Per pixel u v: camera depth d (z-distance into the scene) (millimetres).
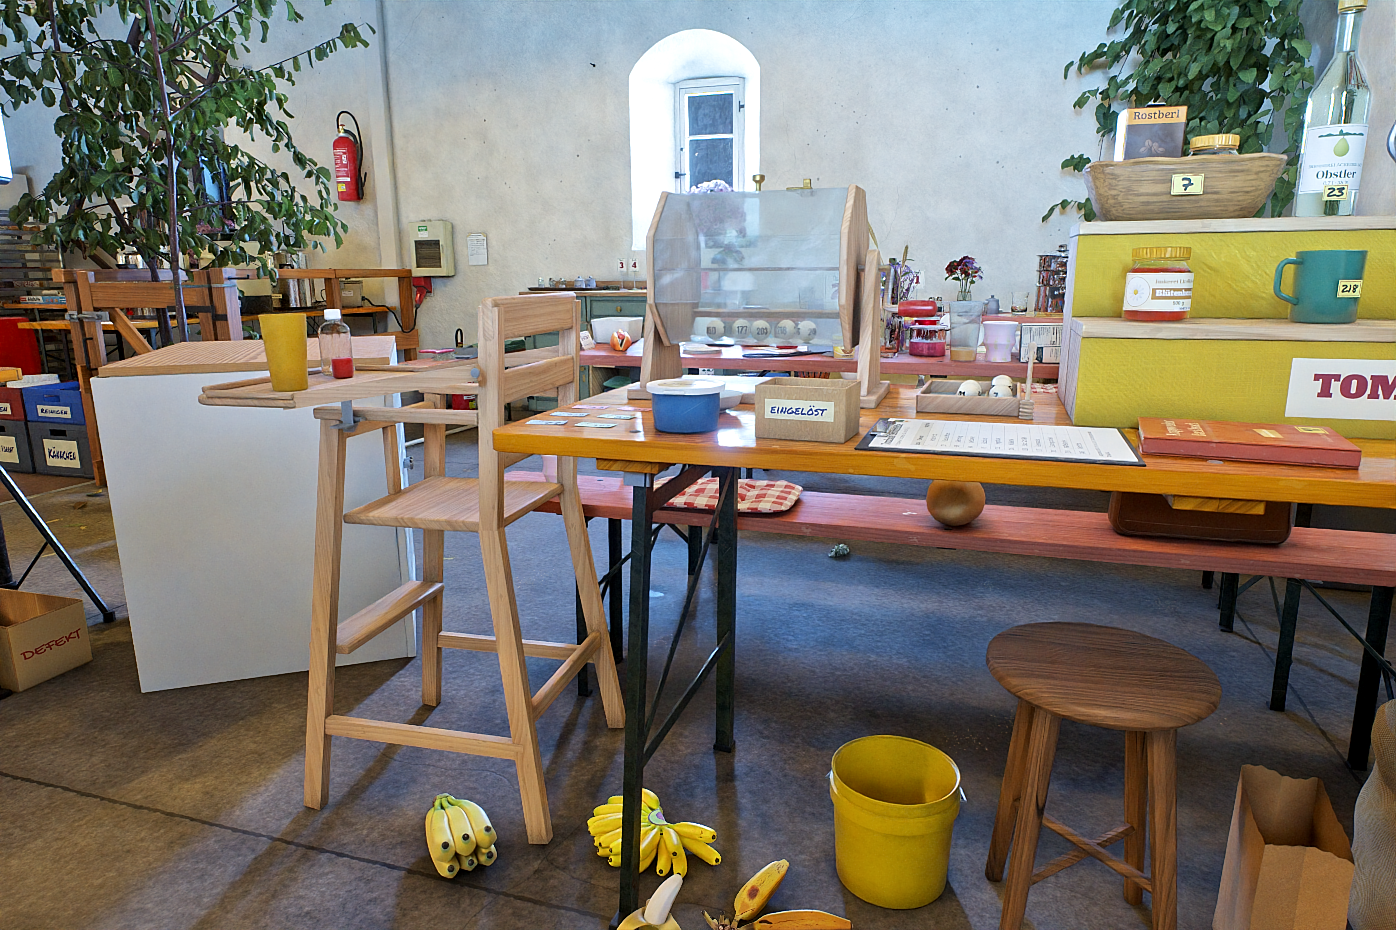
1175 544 1616
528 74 5748
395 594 1846
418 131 6080
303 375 1571
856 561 2998
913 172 5141
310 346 2432
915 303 1342
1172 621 2470
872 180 5224
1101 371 1177
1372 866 1243
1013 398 1276
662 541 3235
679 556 3064
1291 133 3399
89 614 2582
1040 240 5006
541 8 5638
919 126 5078
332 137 6305
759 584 2786
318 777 1619
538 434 1171
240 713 1994
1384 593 1676
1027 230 5016
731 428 1204
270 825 1589
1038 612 2542
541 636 2402
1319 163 1234
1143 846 1342
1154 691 1122
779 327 1487
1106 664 1204
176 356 2176
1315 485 896
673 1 5363
